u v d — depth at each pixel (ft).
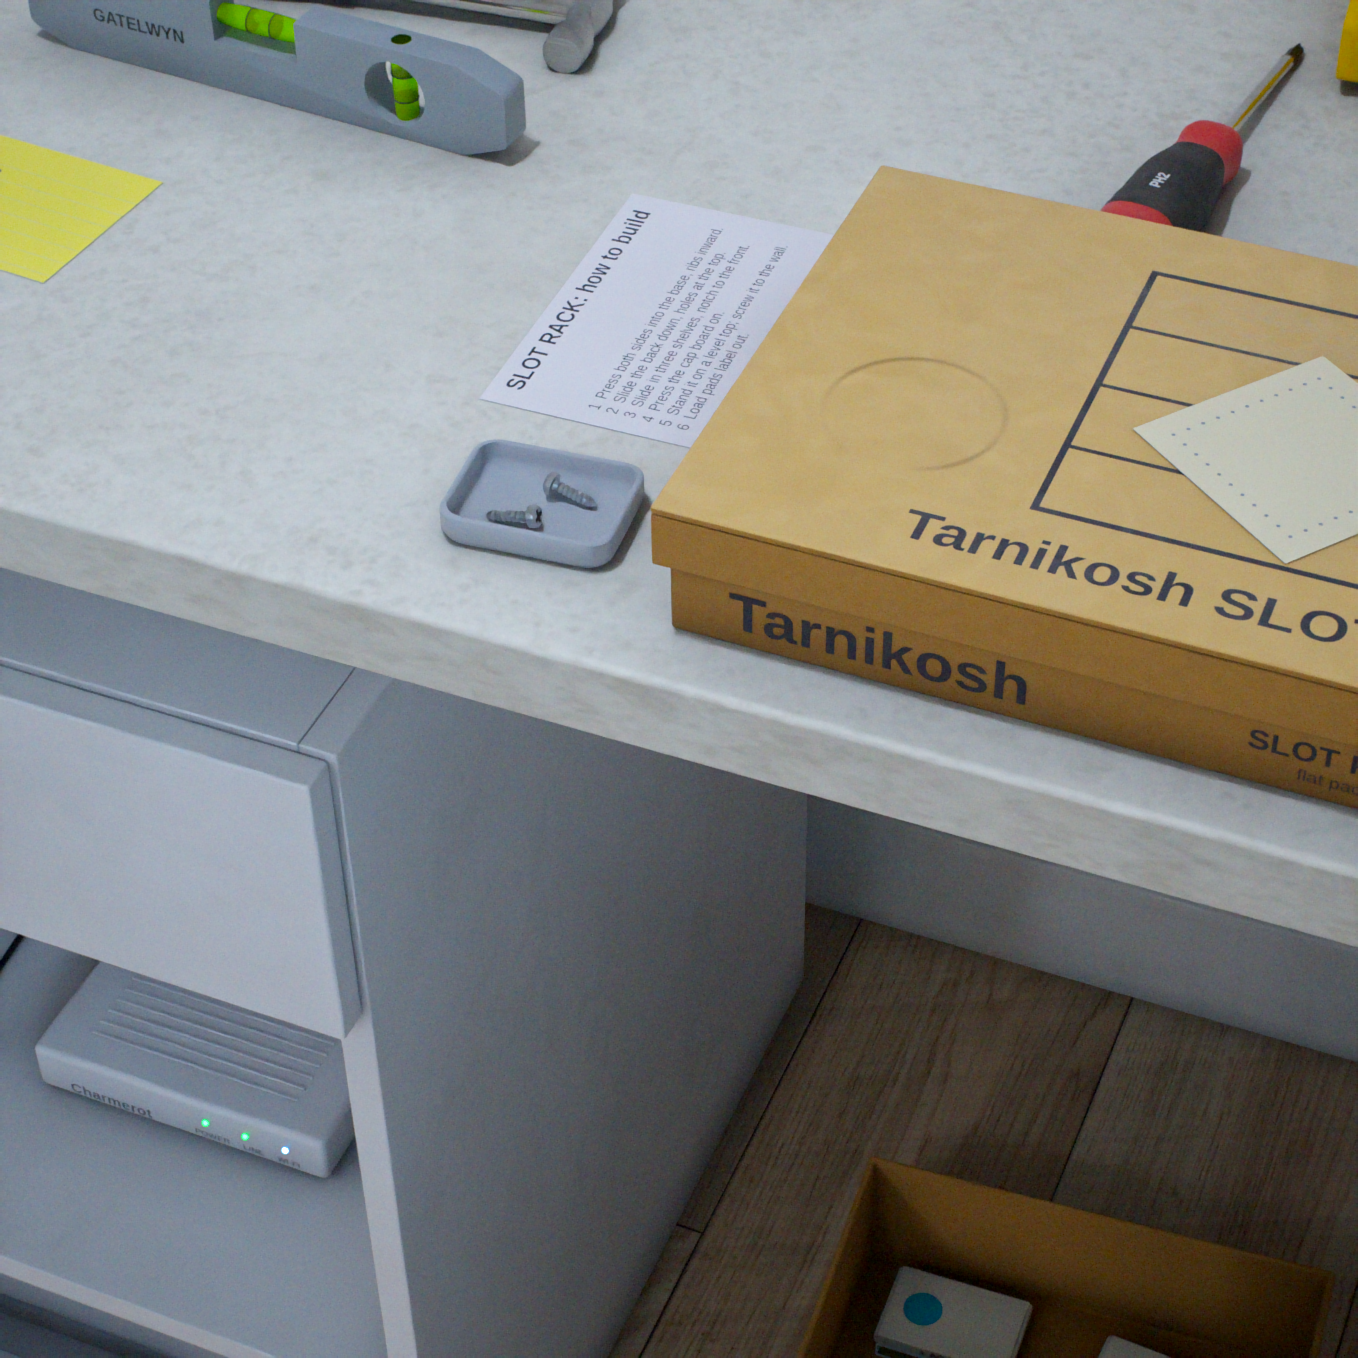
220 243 3.521
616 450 3.201
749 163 3.639
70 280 3.467
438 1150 4.100
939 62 3.819
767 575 2.857
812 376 3.018
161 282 3.460
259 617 3.097
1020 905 5.838
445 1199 4.182
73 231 3.545
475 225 3.542
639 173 3.625
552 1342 4.887
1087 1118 5.648
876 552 2.802
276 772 3.405
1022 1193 5.514
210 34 3.742
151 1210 4.700
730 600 2.918
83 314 3.413
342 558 3.068
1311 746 2.734
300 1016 3.694
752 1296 5.346
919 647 2.856
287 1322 4.533
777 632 2.920
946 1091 5.705
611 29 3.896
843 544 2.812
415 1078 3.938
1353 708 2.668
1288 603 2.738
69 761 3.540
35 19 3.880
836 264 3.172
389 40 3.624
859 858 5.939
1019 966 5.949
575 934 4.439
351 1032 3.766
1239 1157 5.570
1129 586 2.759
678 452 3.197
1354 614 2.724
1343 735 2.694
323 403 3.274
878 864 5.928
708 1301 5.339
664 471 3.172
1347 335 3.061
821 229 3.524
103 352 3.355
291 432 3.234
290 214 3.567
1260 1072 5.728
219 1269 4.610
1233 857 2.754
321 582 3.039
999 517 2.840
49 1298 5.219
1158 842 2.781
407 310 3.408
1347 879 2.713
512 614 2.996
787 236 3.512
